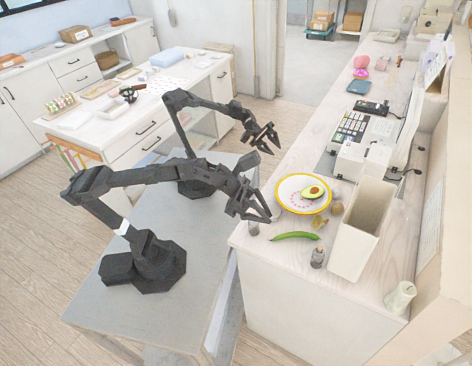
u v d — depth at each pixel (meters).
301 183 1.122
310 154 1.284
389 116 1.485
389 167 1.180
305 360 1.457
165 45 3.798
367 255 0.718
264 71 3.321
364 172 1.085
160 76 2.245
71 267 1.941
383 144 1.216
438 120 1.301
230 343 1.418
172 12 3.349
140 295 0.912
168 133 2.120
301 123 3.119
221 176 0.613
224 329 1.468
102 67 3.296
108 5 3.399
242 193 0.638
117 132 1.677
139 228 1.112
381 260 0.885
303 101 3.473
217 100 2.583
